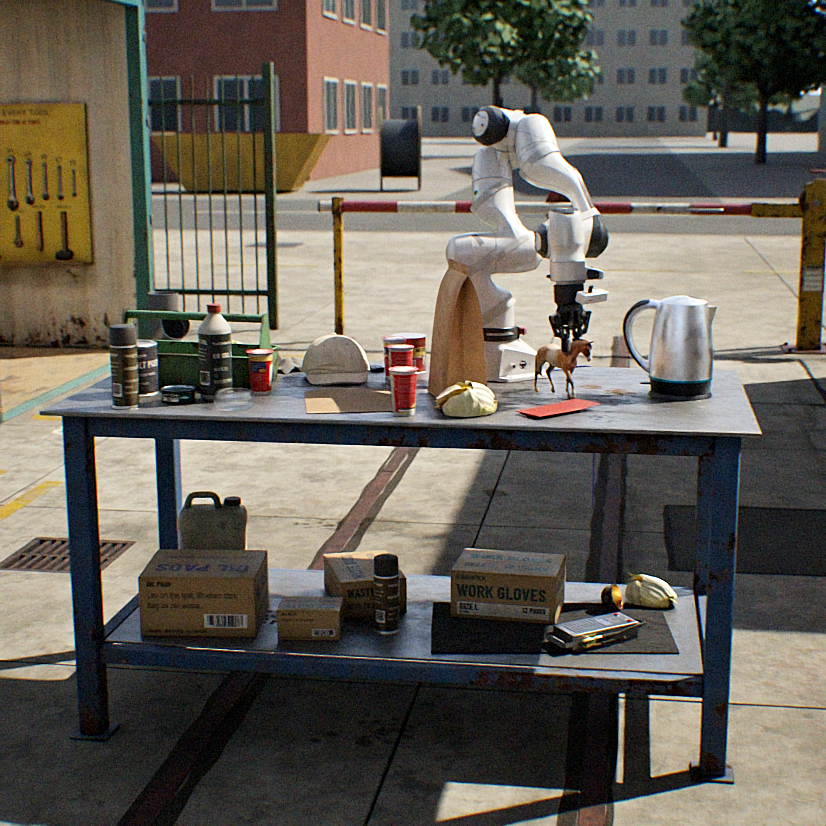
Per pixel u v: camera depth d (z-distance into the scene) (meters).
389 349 3.619
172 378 3.674
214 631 3.605
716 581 3.257
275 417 3.305
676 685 3.334
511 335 3.746
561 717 3.709
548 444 3.263
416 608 3.816
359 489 6.000
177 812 3.200
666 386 3.496
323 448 6.748
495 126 3.657
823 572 4.879
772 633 4.306
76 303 9.697
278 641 3.577
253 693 3.867
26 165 9.475
